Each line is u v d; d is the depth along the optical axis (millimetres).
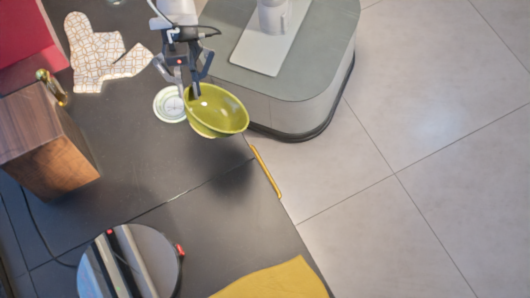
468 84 2044
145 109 1451
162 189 1365
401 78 2068
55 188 1330
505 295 1760
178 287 1256
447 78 2058
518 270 1786
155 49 1518
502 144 1949
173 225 1329
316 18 1831
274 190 1349
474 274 1789
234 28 1835
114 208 1354
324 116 1926
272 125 1927
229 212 1334
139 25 1550
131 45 1527
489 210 1864
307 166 1959
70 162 1267
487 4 2169
